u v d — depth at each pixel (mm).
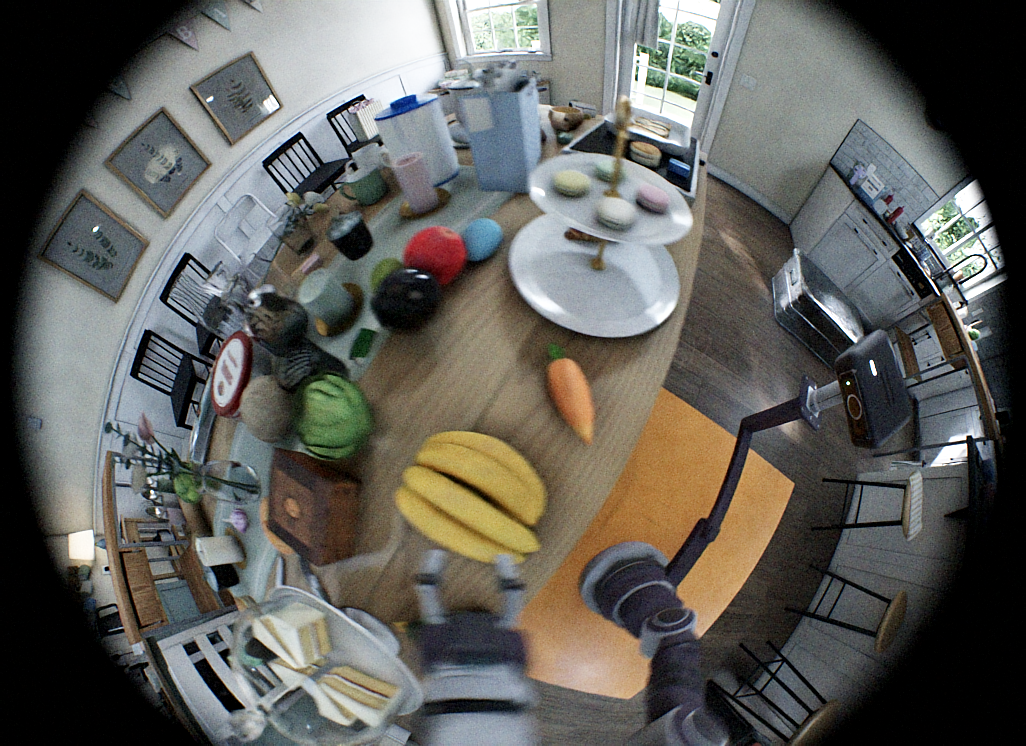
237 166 768
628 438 352
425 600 121
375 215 542
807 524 715
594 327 391
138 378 565
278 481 283
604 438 356
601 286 421
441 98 1724
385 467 366
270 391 324
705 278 1261
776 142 834
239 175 839
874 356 75
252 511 342
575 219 281
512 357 402
